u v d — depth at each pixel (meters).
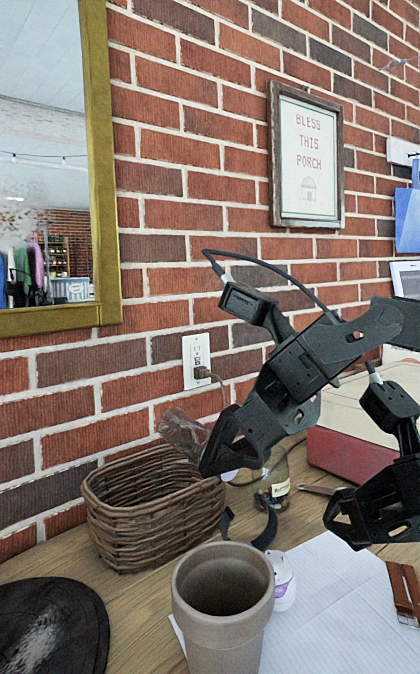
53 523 0.718
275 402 0.319
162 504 0.611
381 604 0.545
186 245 0.899
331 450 0.849
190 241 0.903
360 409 0.792
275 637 0.504
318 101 1.141
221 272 0.391
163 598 0.563
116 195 0.797
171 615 0.537
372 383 0.438
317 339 0.338
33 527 0.698
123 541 0.602
